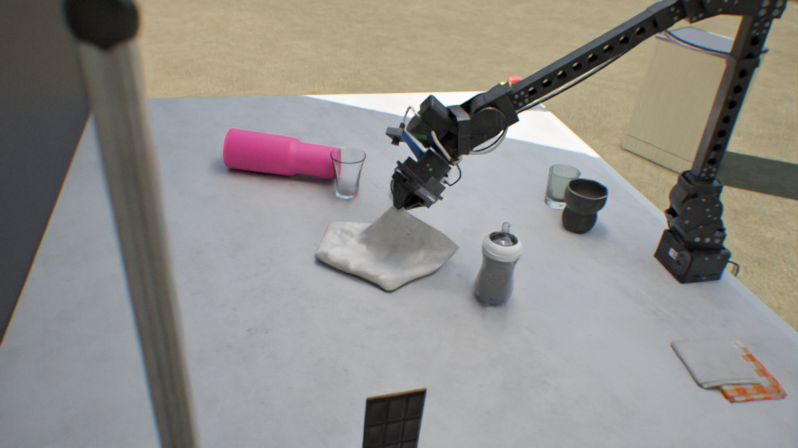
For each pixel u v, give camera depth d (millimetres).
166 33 4666
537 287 1179
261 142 1420
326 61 4402
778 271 2589
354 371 967
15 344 966
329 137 1666
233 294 1100
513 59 4743
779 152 3612
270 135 1438
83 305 1050
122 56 242
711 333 1104
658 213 1454
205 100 1815
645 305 1157
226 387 923
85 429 846
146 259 300
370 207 1380
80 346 972
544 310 1124
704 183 1138
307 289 1126
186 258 1178
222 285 1119
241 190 1402
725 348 1055
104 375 926
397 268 1157
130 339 991
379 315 1081
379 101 1905
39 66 1269
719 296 1196
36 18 1276
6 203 1033
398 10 5730
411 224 1167
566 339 1063
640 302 1163
